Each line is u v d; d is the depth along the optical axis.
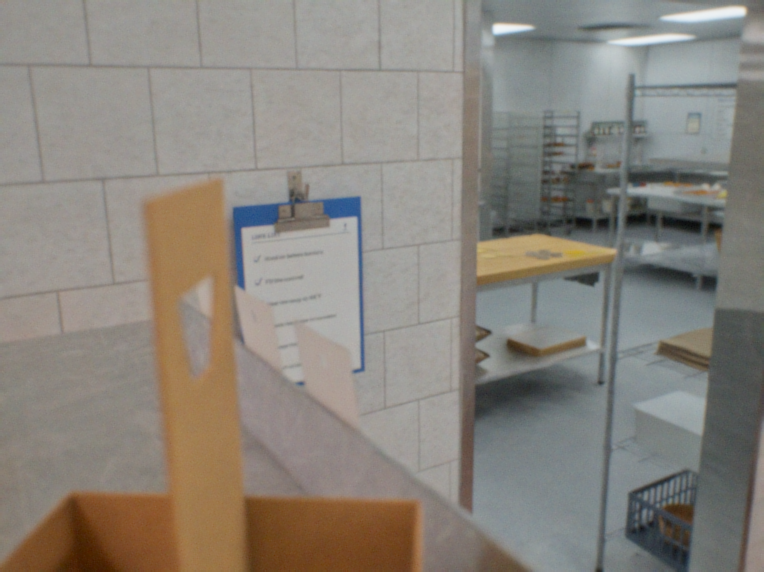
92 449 0.585
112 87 1.006
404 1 1.218
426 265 1.351
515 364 4.364
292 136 1.160
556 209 10.906
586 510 3.269
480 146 7.396
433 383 1.416
